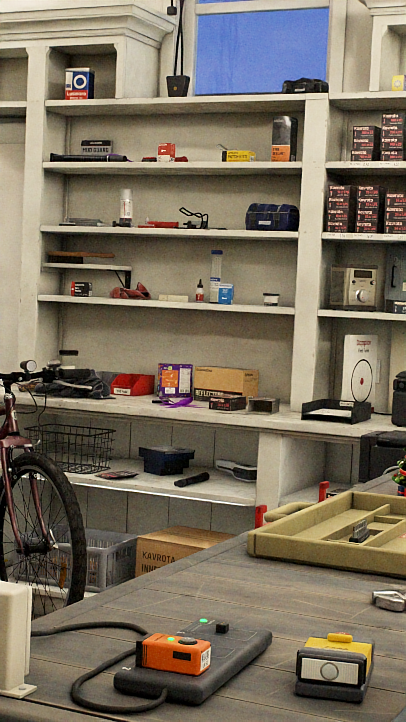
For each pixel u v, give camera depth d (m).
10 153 5.089
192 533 4.539
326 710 1.094
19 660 1.107
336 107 4.460
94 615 1.368
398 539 1.833
